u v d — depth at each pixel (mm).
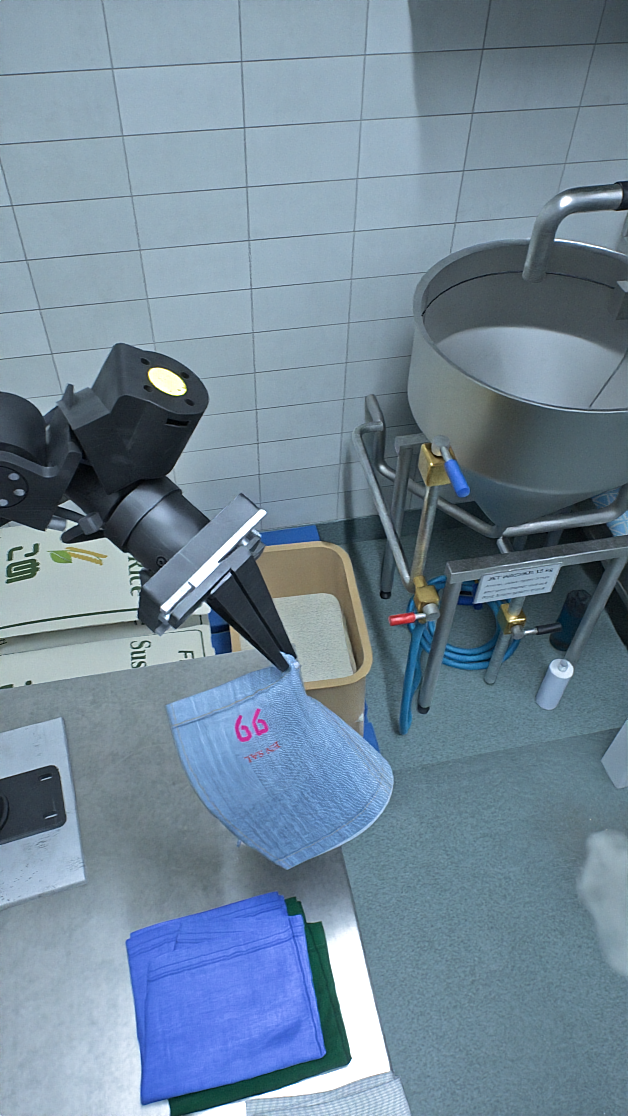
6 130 1269
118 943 850
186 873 898
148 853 912
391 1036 1453
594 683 1941
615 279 1462
